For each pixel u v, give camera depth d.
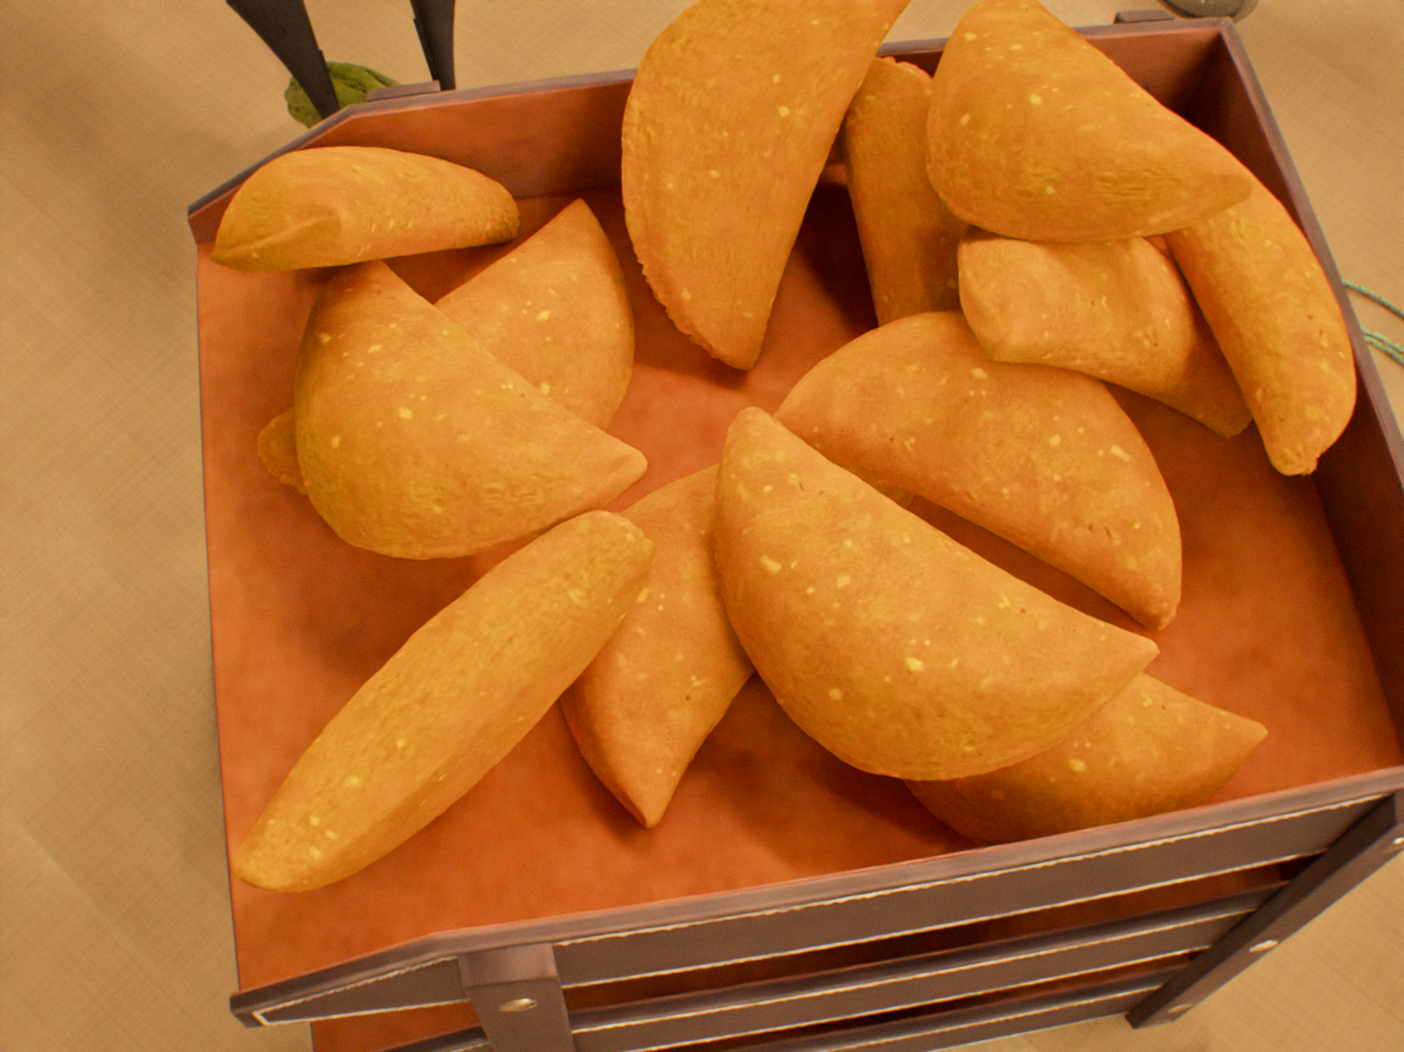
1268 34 0.929
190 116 0.886
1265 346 0.471
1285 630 0.509
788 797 0.484
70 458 0.795
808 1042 0.627
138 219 0.856
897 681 0.431
